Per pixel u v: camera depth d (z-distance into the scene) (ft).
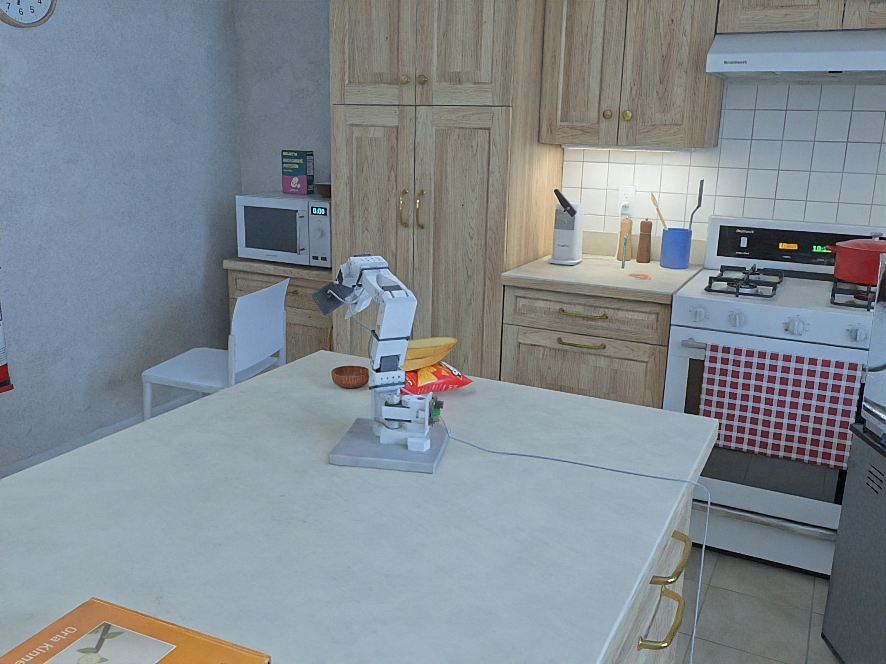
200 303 13.161
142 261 11.949
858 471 6.900
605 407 5.022
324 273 11.340
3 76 9.648
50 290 10.615
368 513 3.594
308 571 3.120
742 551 8.811
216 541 3.327
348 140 10.201
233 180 13.475
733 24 8.715
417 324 10.285
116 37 11.015
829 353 7.945
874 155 9.270
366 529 3.452
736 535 8.804
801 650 7.459
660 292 8.658
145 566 3.130
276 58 12.790
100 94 10.906
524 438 4.495
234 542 3.322
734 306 8.285
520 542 3.373
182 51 12.104
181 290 12.740
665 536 3.536
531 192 10.048
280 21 12.608
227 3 12.808
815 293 8.787
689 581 8.557
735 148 9.936
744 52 8.348
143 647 2.514
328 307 4.426
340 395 5.134
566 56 9.637
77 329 11.077
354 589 3.007
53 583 3.002
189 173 12.561
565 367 9.474
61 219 10.621
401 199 9.852
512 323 9.665
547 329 9.503
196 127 12.564
